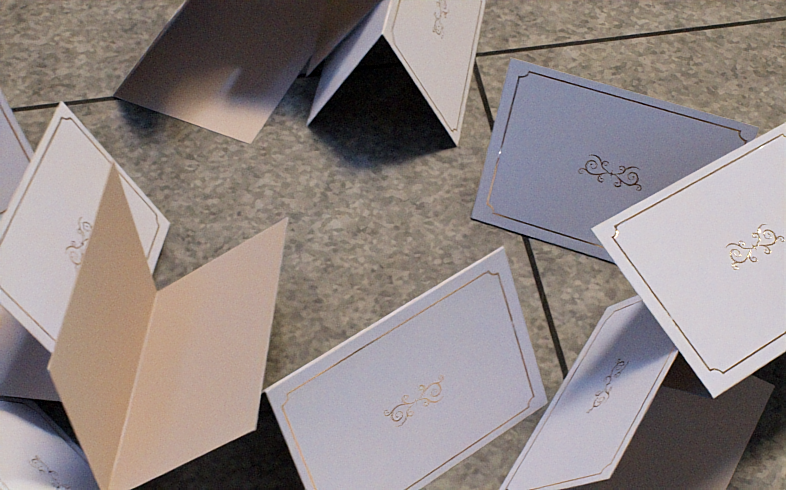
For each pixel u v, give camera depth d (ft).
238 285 1.559
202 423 1.422
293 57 1.953
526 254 1.729
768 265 1.481
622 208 1.691
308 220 1.763
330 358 1.398
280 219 1.764
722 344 1.421
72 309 1.372
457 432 1.524
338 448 1.438
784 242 1.501
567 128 1.682
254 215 1.768
